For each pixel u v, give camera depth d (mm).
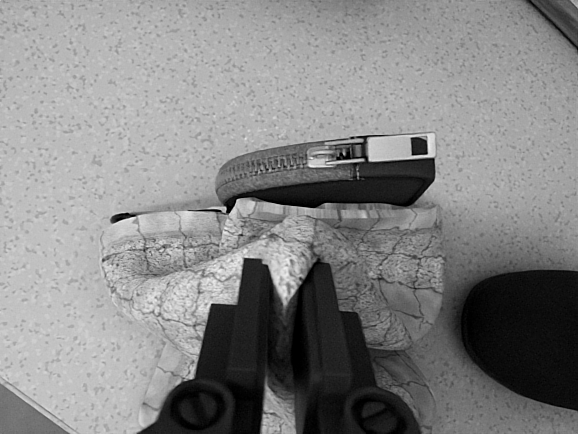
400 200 186
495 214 251
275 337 102
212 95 232
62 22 224
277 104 238
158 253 182
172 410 69
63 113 216
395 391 165
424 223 184
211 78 233
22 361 194
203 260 185
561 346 197
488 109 262
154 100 226
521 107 267
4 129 210
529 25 279
